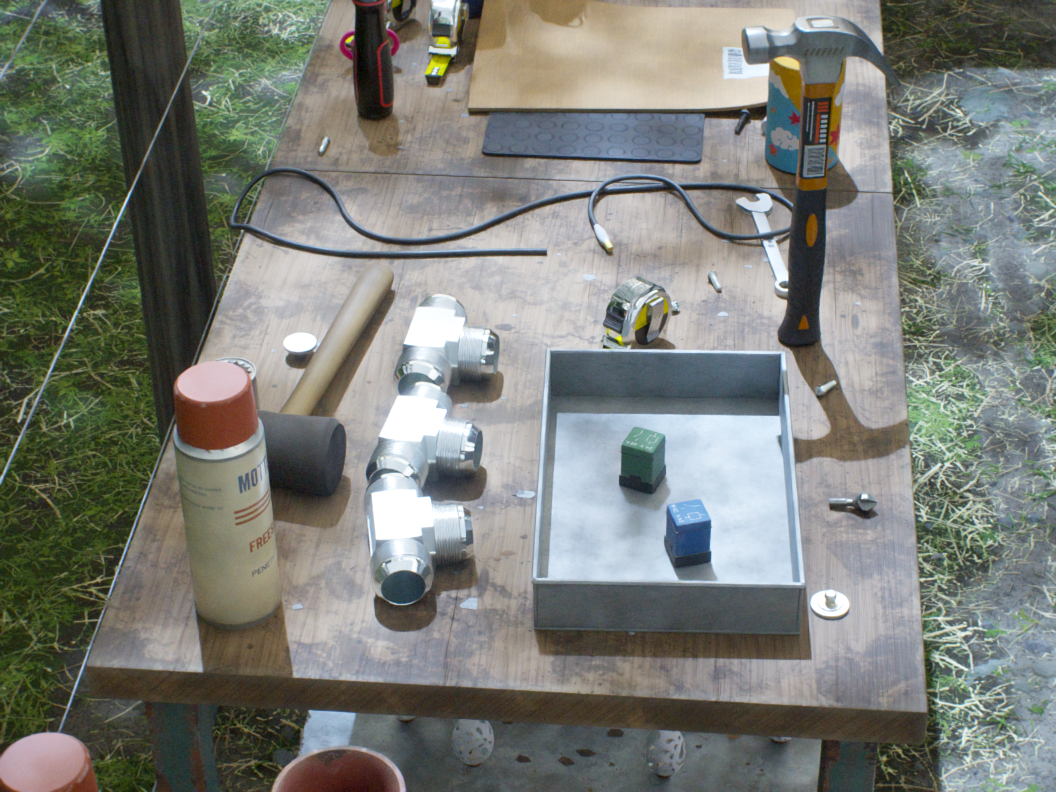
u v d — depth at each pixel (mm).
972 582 3034
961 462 3247
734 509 1805
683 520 1726
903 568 1749
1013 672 2892
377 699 1661
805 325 1981
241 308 2048
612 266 2100
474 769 2364
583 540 1775
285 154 2272
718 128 2309
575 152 2264
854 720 1632
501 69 2398
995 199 3833
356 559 1762
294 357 1985
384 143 2288
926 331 3515
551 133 2295
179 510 1813
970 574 3048
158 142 2411
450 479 1843
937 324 3531
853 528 1789
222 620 1692
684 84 2369
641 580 1663
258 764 2765
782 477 1838
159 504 1819
